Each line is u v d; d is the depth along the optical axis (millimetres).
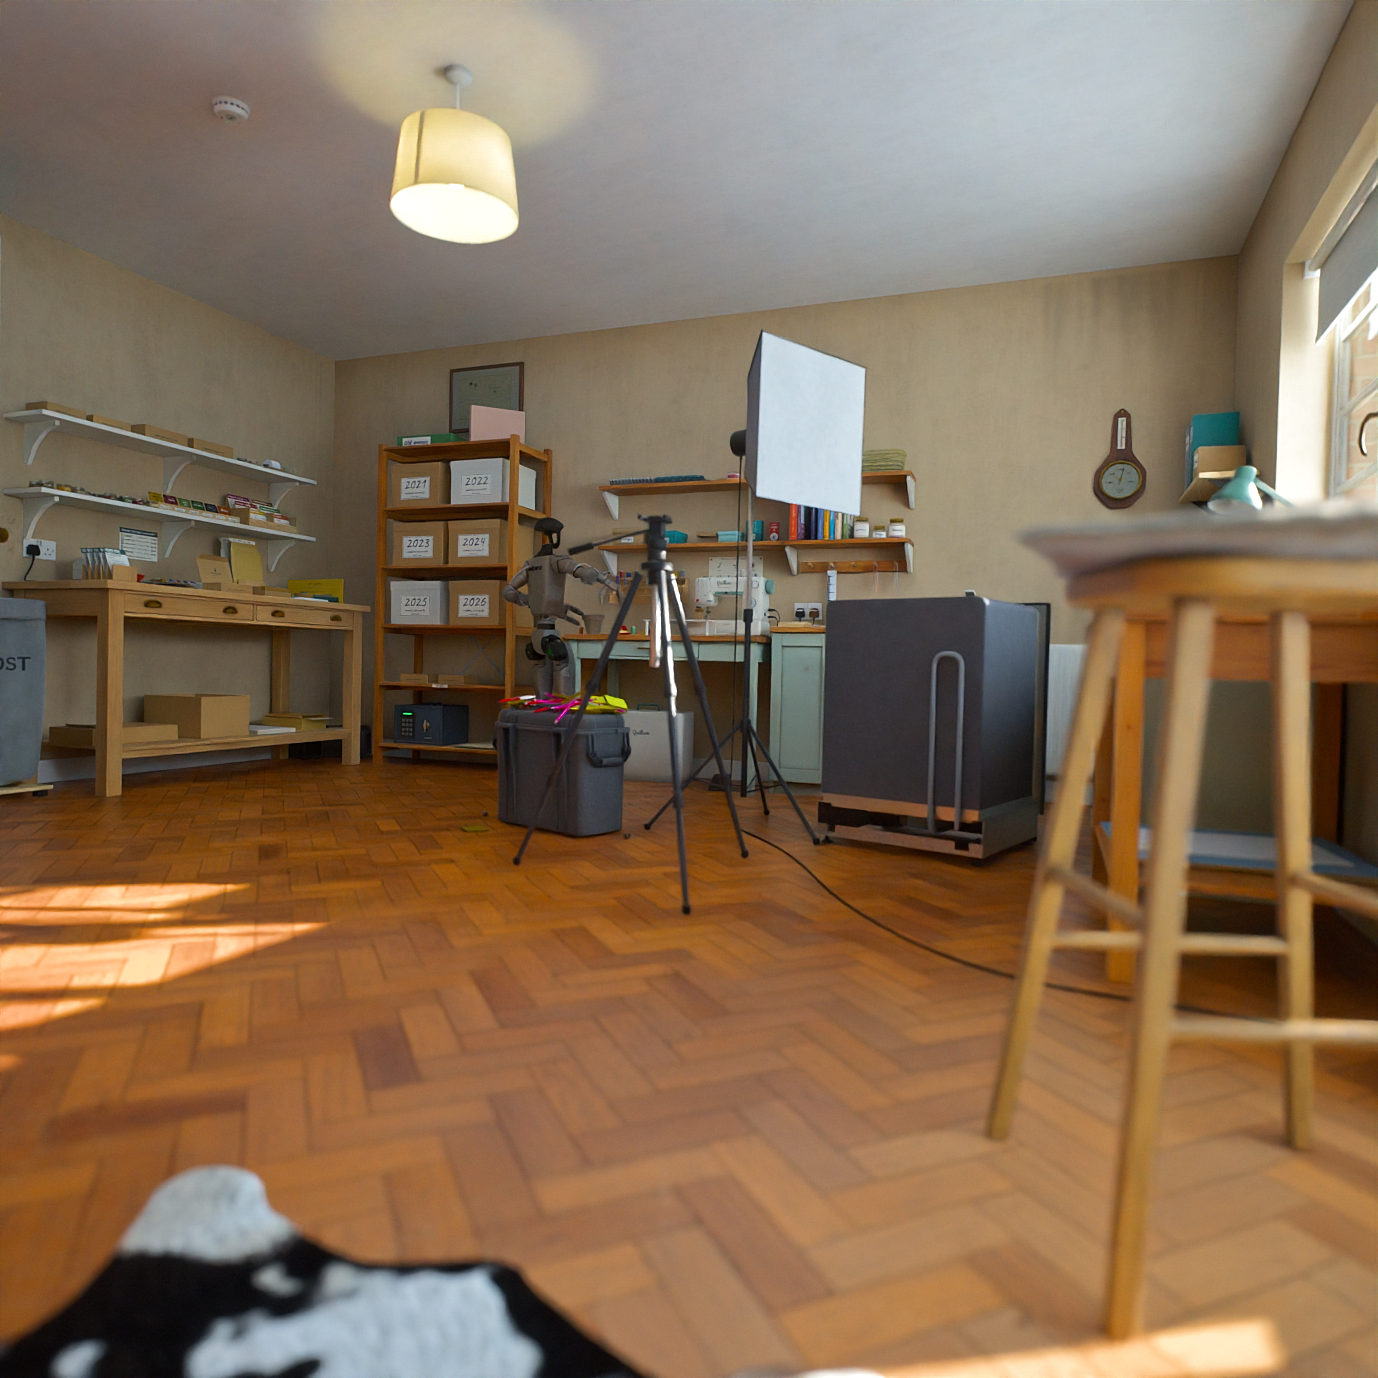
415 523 5251
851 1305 889
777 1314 875
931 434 4609
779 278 4506
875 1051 1483
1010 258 4229
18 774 3808
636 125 3255
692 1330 854
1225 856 2021
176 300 4841
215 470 5097
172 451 4649
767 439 3093
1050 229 3944
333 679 5945
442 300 4882
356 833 3219
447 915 2213
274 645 5458
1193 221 3846
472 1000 1664
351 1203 1036
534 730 3341
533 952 1947
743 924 2197
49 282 4229
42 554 4226
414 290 4759
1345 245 2945
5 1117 1208
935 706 2969
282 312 5107
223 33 2825
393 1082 1334
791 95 3064
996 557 4505
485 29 2779
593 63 2924
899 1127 1238
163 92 3129
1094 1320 877
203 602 4317
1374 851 2223
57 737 4082
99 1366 785
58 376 4280
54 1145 1143
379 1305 868
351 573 5887
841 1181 1104
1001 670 3011
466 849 2991
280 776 4693
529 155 3464
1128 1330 849
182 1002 1622
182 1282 894
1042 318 4422
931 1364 816
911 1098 1323
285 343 5534
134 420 4640
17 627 3765
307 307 5025
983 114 3143
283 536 5270
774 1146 1182
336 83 3057
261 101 3167
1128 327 4291
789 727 4443
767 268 4396
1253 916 2383
